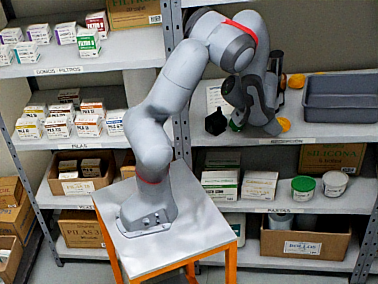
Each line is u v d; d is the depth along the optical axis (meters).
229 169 2.343
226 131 2.046
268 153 2.455
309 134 1.930
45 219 3.050
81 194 2.571
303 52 2.101
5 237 2.854
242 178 2.397
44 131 2.327
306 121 1.965
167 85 1.416
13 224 2.805
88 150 2.779
